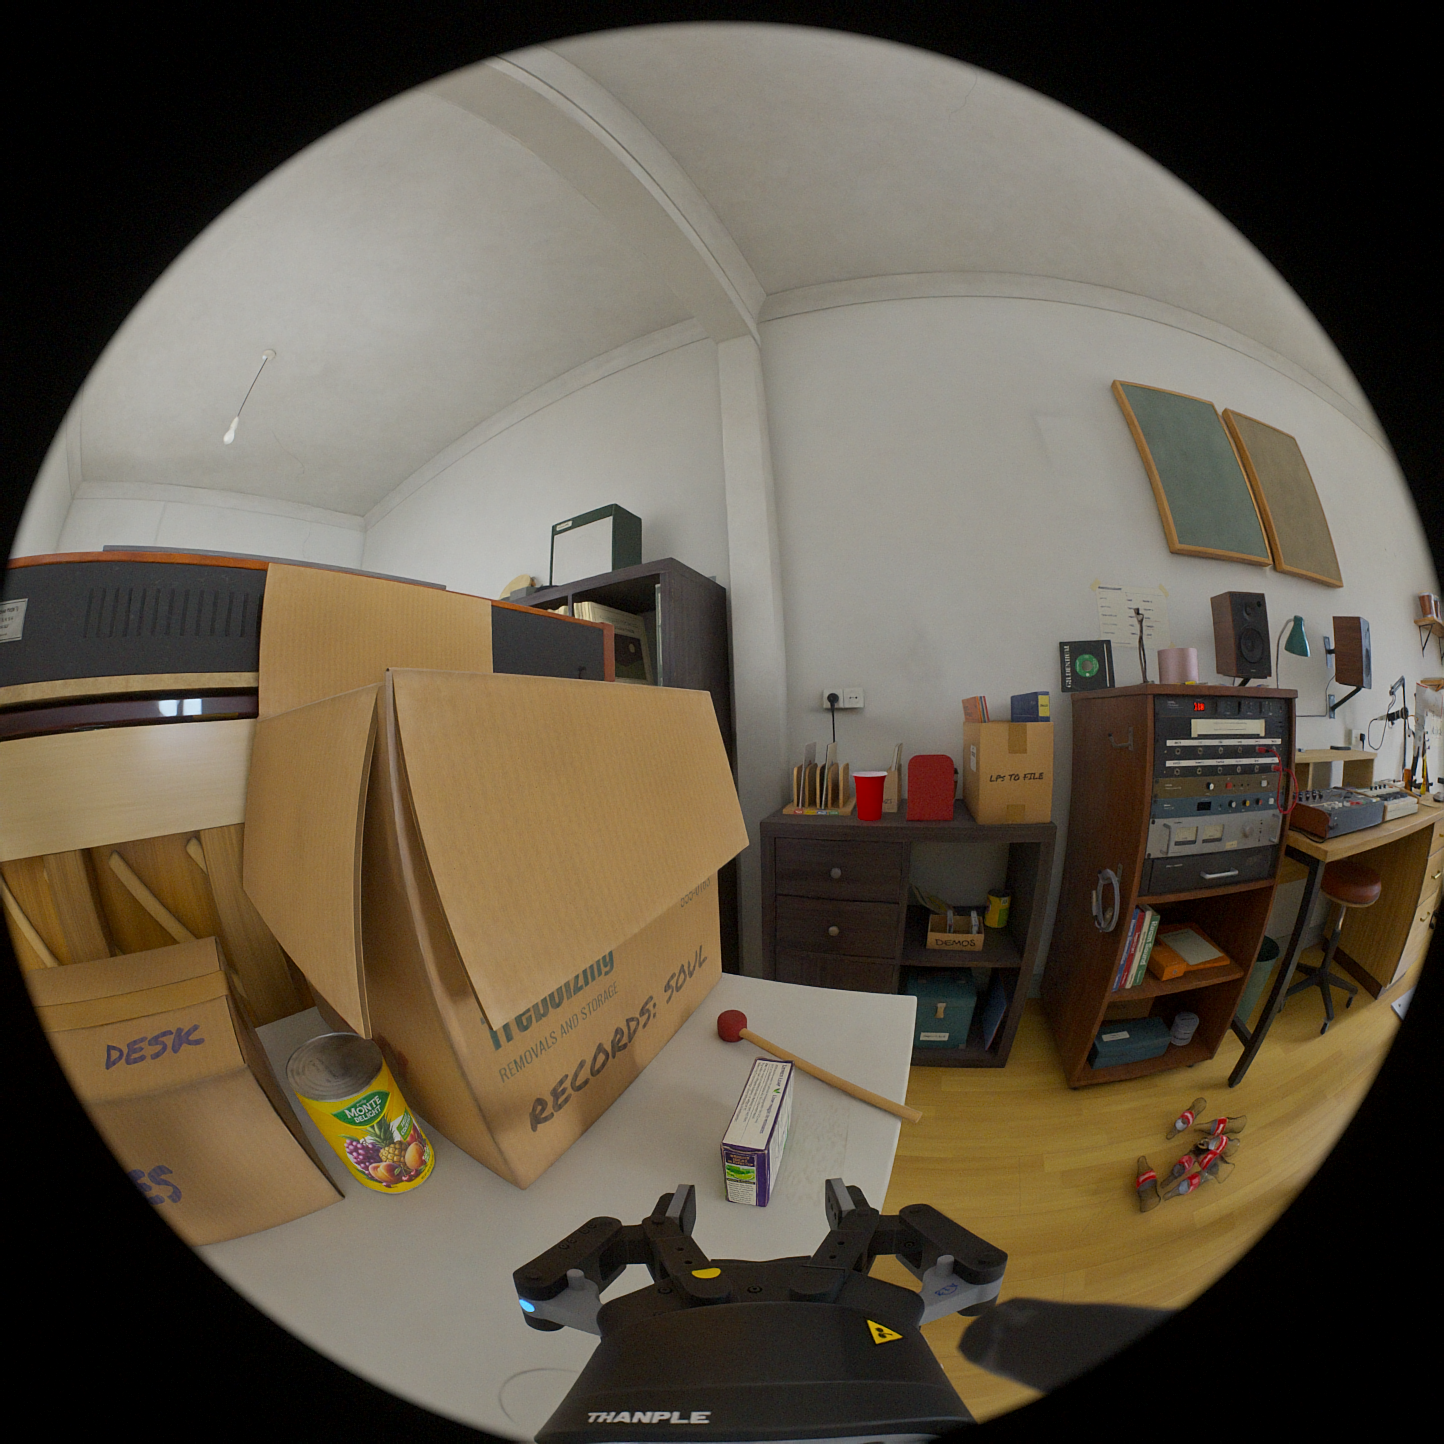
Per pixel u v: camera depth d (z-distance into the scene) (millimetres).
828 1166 212
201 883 266
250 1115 87
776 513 1533
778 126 365
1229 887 561
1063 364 980
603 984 291
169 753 220
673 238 830
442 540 2371
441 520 2381
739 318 1285
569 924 219
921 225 772
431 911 175
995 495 1212
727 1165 183
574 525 1538
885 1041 348
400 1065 208
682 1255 73
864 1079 301
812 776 1352
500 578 2132
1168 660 734
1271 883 487
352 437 1773
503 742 214
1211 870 595
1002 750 966
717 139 444
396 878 167
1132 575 1035
